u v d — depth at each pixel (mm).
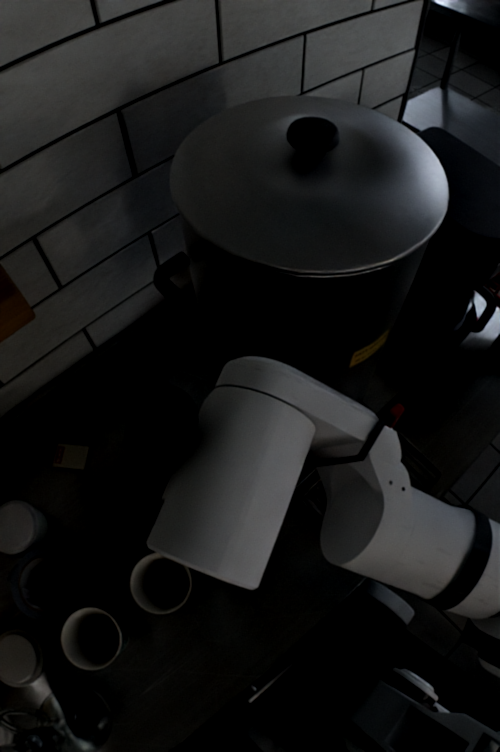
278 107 418
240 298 393
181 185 374
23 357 672
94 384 818
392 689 804
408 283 408
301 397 260
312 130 350
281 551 708
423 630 1408
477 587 275
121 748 571
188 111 567
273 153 373
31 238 546
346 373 494
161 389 240
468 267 639
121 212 616
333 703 1160
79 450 783
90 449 791
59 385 751
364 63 717
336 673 1199
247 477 238
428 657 1224
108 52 437
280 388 257
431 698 800
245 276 363
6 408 720
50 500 749
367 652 1223
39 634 648
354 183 355
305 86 672
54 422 809
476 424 797
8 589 679
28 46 377
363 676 1195
